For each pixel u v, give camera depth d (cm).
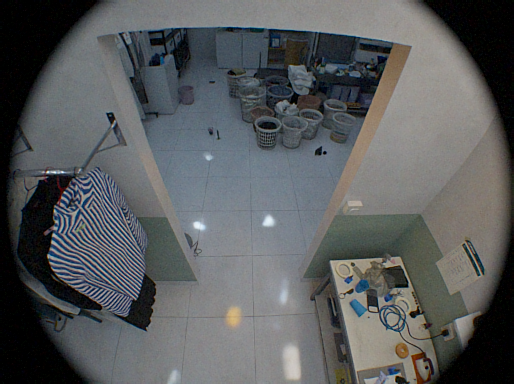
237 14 58.5
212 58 656.0
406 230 154.6
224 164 335.4
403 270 148.9
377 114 89.5
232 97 479.1
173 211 142.3
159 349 176.8
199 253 239.0
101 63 64.9
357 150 108.0
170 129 390.8
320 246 167.4
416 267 142.8
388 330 124.7
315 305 209.0
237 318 198.5
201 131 390.0
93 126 82.2
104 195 90.3
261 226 265.5
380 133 92.0
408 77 73.3
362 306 128.9
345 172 121.8
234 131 394.5
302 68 435.9
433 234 128.9
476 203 98.8
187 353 176.8
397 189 120.8
